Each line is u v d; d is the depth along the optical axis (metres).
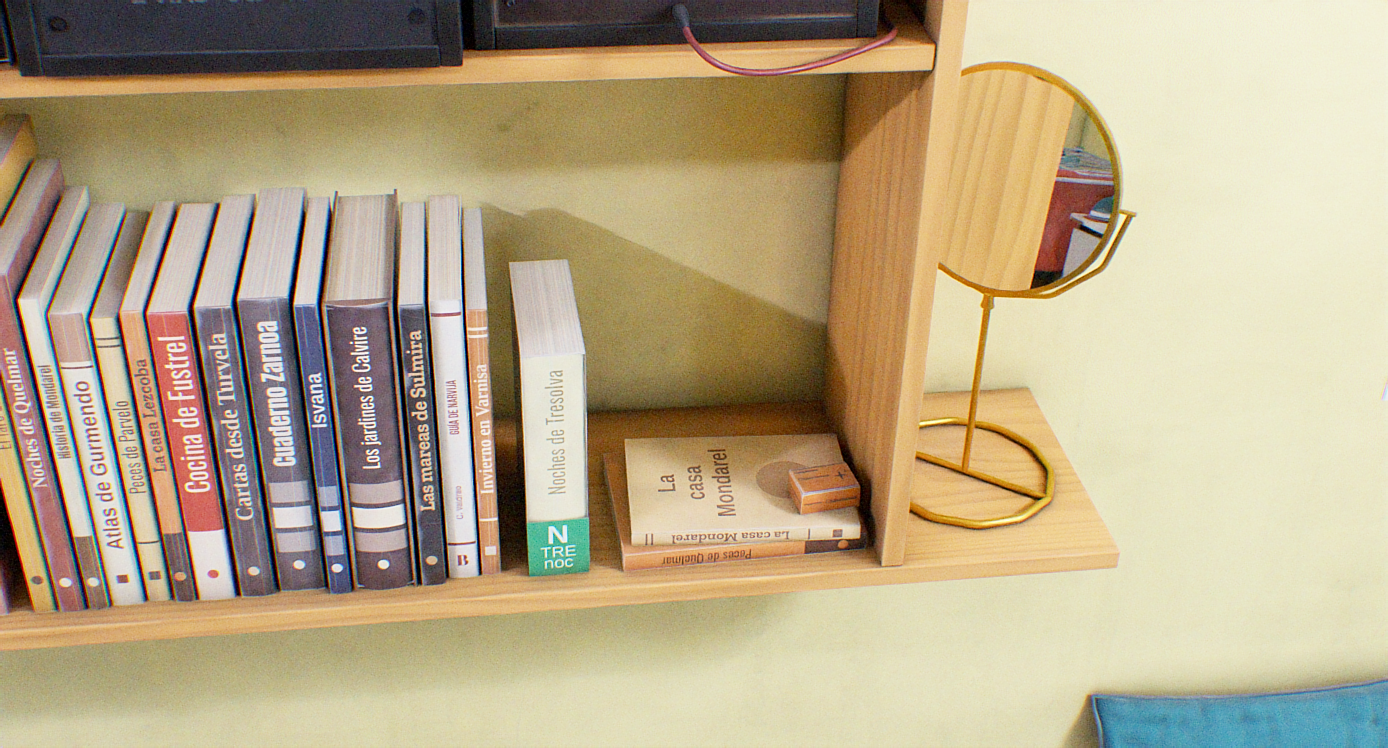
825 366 1.423
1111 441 1.526
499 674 1.574
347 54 0.959
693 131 1.293
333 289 1.105
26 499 1.129
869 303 1.245
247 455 1.136
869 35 1.030
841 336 1.351
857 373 1.299
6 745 1.534
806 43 1.022
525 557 1.251
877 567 1.252
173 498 1.147
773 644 1.605
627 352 1.396
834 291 1.370
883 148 1.176
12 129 1.157
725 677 1.619
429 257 1.149
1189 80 1.332
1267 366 1.504
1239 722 1.701
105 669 1.502
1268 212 1.413
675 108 1.280
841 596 1.583
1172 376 1.495
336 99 1.236
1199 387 1.506
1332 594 1.678
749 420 1.418
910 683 1.661
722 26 1.011
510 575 1.233
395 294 1.134
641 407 1.429
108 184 1.247
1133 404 1.506
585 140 1.284
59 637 1.174
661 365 1.409
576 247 1.334
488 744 1.623
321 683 1.548
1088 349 1.465
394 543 1.194
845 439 1.356
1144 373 1.488
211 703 1.542
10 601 1.188
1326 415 1.547
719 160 1.310
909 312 1.129
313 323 1.083
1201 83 1.335
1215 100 1.345
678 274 1.362
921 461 1.373
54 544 1.150
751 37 1.018
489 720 1.605
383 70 0.983
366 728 1.588
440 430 1.155
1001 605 1.620
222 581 1.192
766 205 1.338
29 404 1.087
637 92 1.268
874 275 1.224
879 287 1.210
